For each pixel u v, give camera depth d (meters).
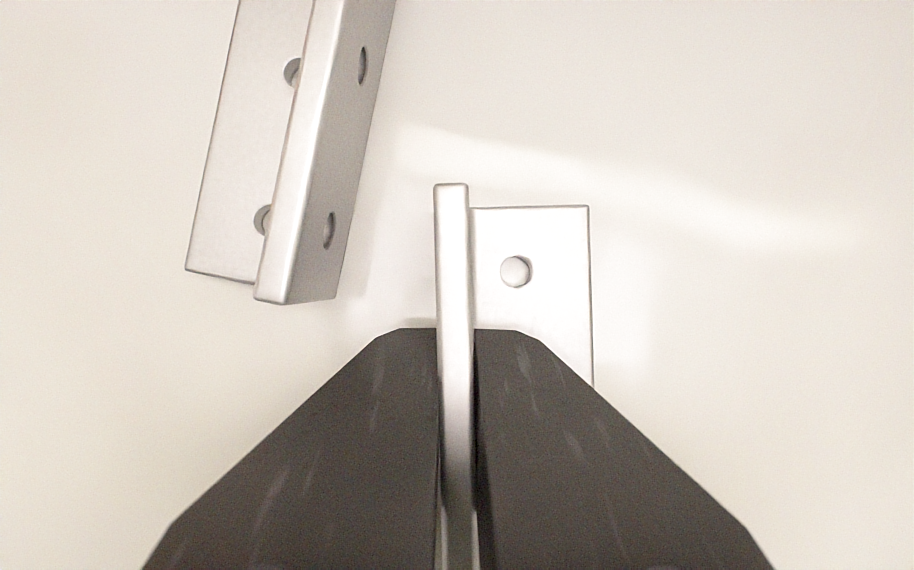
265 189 0.129
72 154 0.137
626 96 0.137
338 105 0.104
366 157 0.137
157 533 0.137
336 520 0.064
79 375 0.137
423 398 0.090
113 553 0.136
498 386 0.095
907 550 0.137
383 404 0.088
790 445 0.137
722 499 0.137
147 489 0.137
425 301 0.137
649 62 0.137
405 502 0.067
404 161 0.137
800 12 0.138
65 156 0.137
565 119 0.137
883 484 0.137
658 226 0.137
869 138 0.138
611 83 0.137
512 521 0.065
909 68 0.138
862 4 0.138
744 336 0.137
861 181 0.137
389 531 0.063
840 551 0.137
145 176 0.137
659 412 0.137
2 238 0.137
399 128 0.137
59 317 0.137
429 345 0.109
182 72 0.137
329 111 0.099
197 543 0.061
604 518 0.066
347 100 0.110
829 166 0.137
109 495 0.137
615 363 0.137
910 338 0.137
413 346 0.109
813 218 0.137
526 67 0.137
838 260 0.137
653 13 0.138
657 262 0.137
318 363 0.137
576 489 0.071
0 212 0.137
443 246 0.097
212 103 0.137
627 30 0.137
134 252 0.137
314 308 0.137
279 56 0.130
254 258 0.129
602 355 0.137
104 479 0.137
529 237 0.130
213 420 0.137
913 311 0.137
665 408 0.137
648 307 0.137
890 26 0.138
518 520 0.065
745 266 0.137
